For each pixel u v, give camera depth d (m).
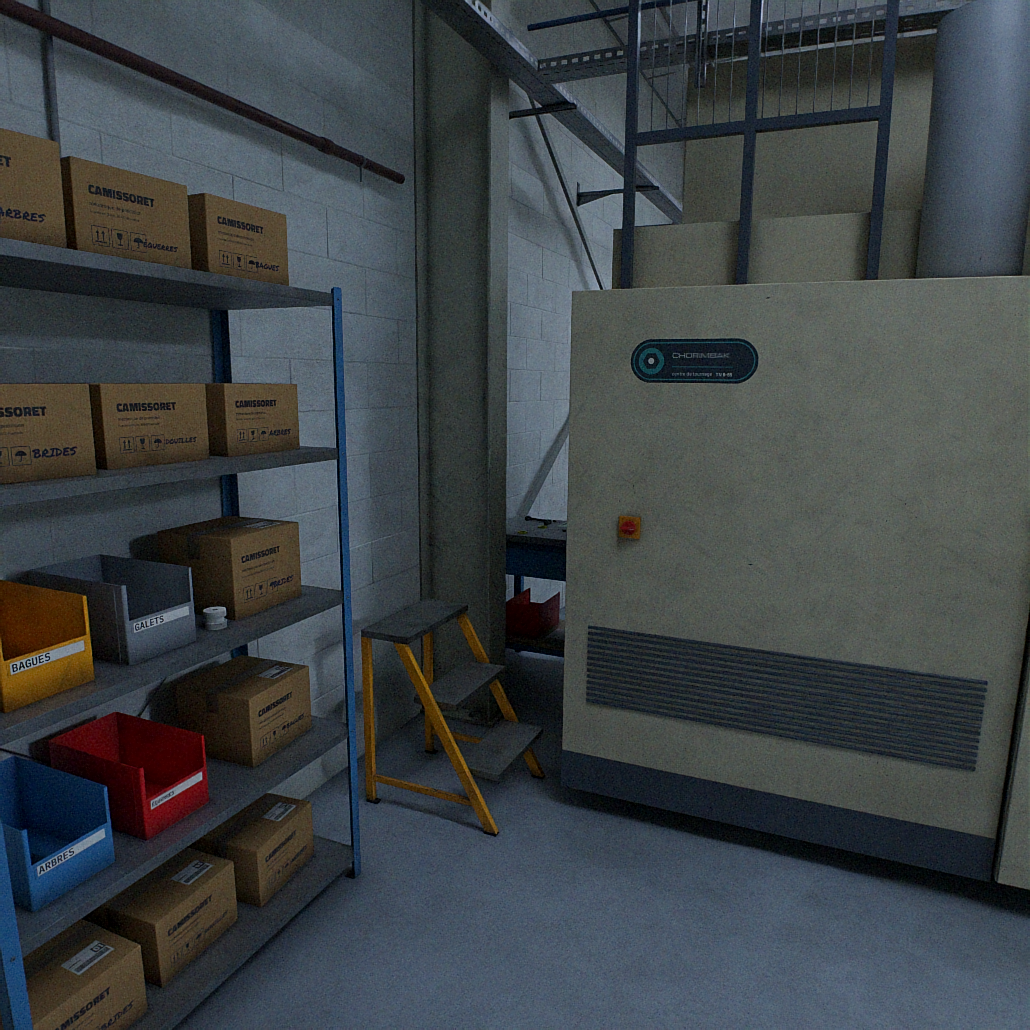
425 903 2.527
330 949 2.312
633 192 2.997
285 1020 2.045
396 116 3.350
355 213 3.148
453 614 3.247
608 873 2.695
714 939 2.371
